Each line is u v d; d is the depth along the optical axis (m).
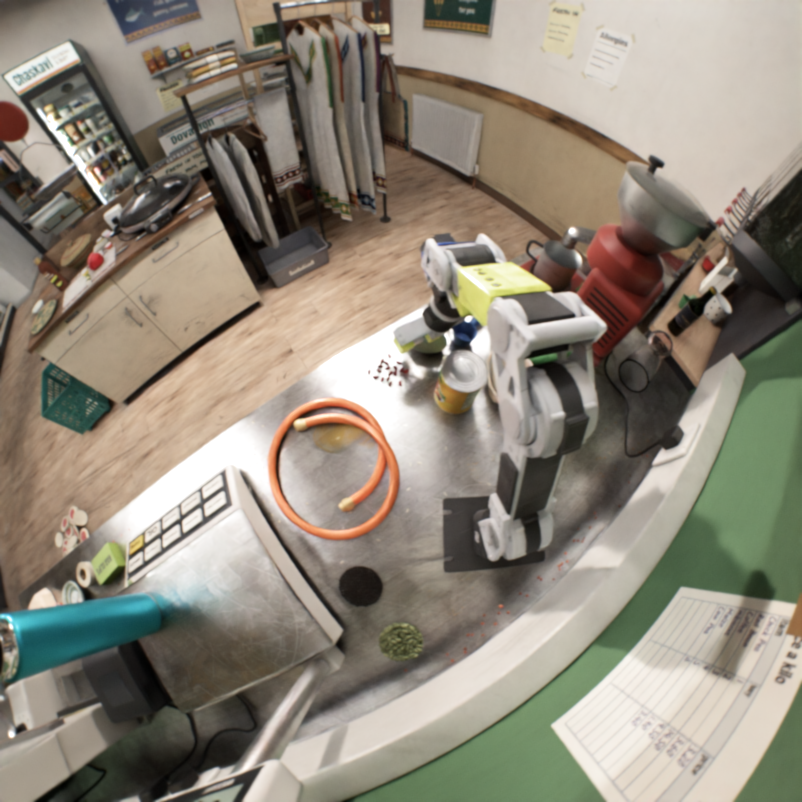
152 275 1.087
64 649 0.144
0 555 0.999
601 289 0.472
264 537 0.424
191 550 0.367
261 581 0.357
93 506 1.256
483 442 0.550
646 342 0.642
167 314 1.309
